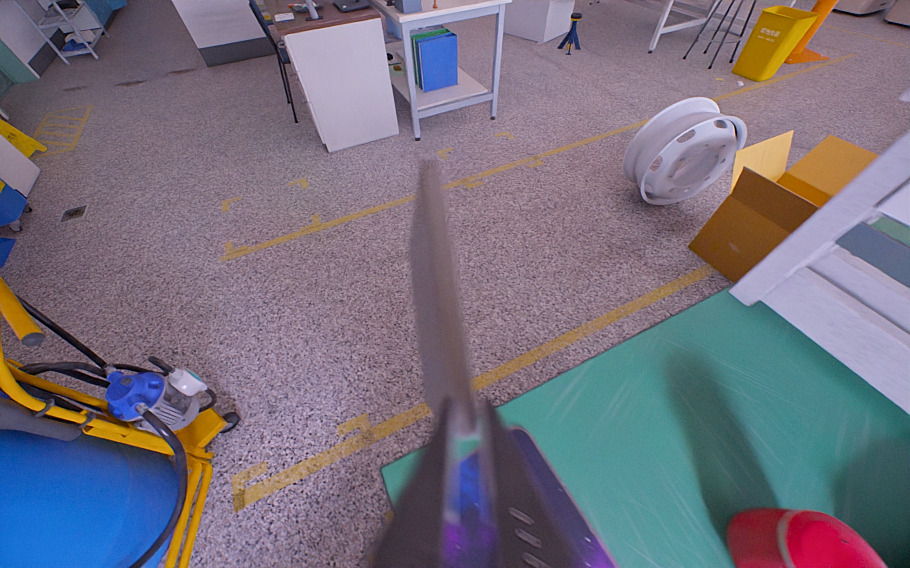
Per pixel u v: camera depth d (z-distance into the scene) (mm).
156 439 930
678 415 493
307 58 1948
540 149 2339
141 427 892
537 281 1625
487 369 1358
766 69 2781
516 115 2651
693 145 1580
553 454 467
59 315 1601
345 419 1256
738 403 500
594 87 2910
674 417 491
